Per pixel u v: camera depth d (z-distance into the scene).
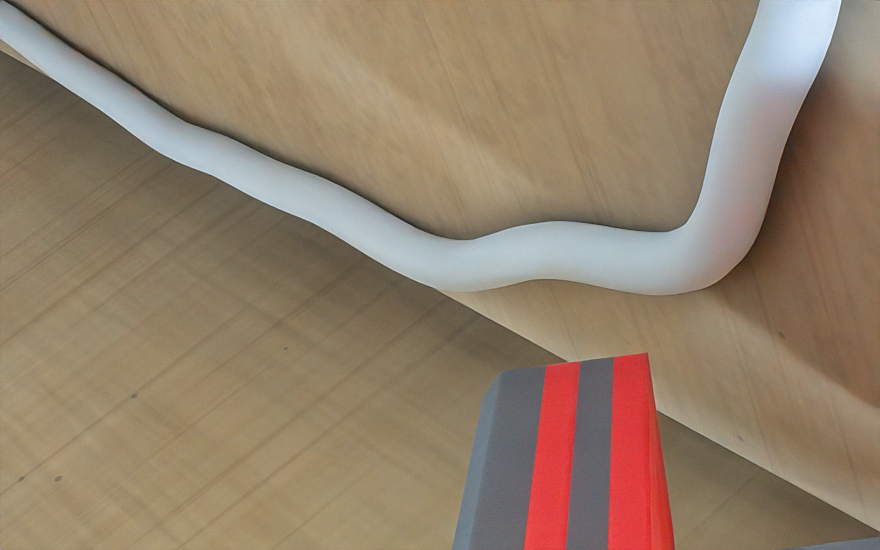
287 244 0.304
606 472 0.143
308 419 0.266
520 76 0.188
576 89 0.180
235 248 0.308
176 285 0.306
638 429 0.150
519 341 0.264
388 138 0.225
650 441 0.150
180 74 0.273
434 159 0.218
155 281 0.309
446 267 0.219
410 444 0.255
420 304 0.279
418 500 0.245
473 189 0.214
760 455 0.196
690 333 0.192
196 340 0.291
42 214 0.340
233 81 0.256
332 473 0.255
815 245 0.162
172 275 0.309
